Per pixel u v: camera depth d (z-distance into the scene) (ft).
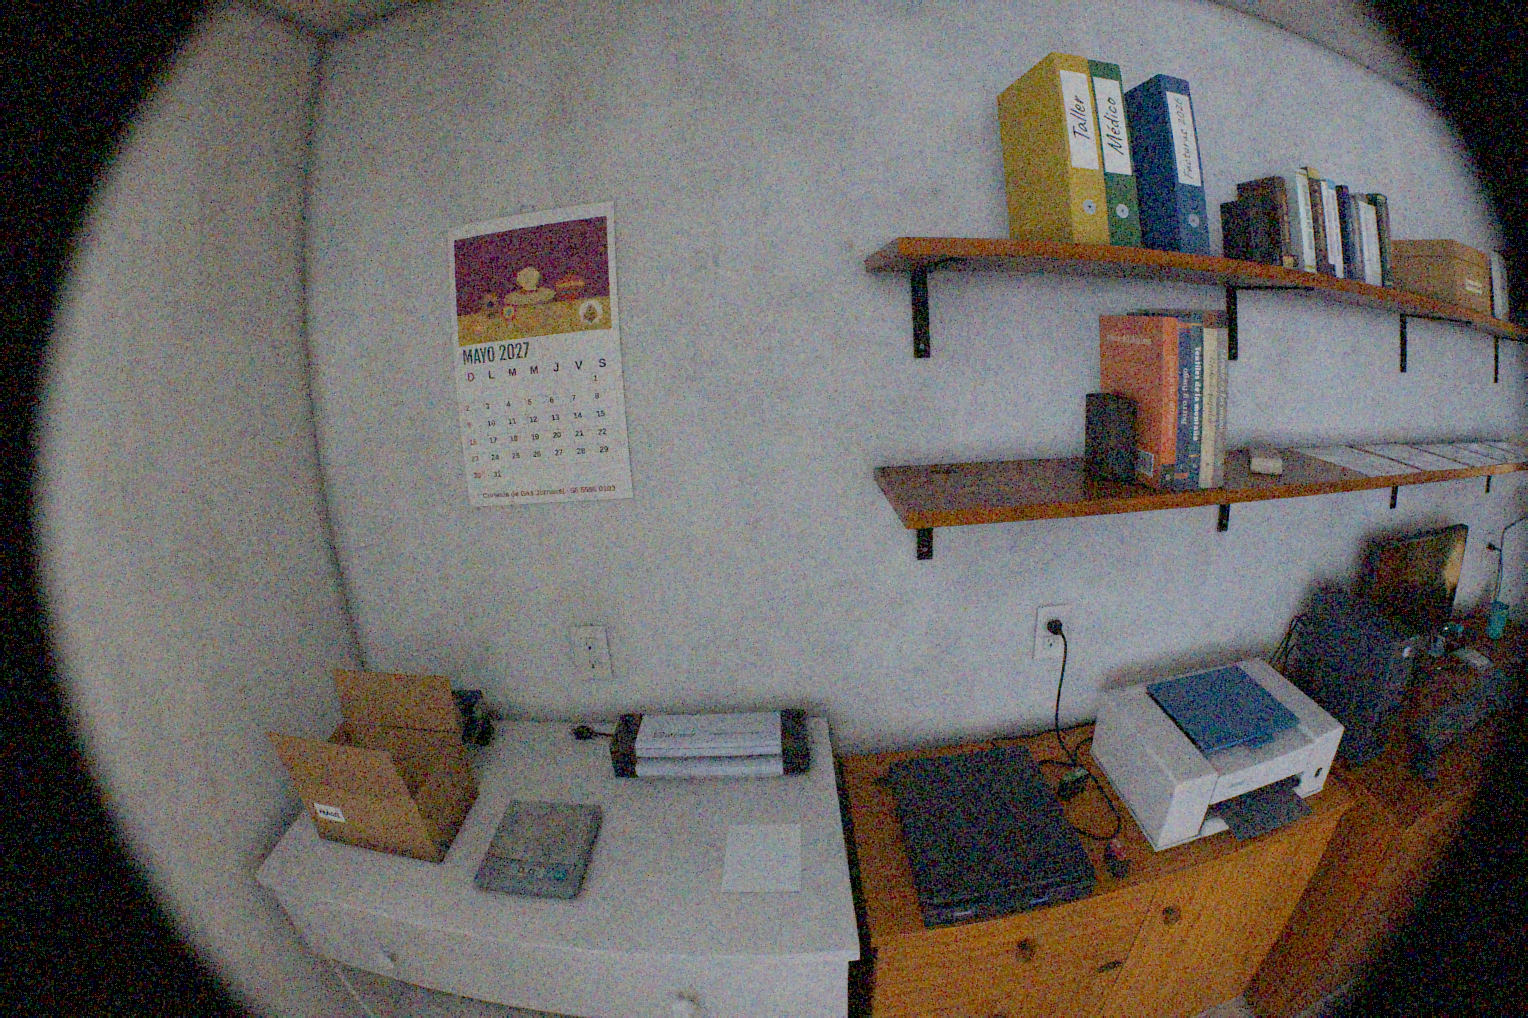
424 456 3.898
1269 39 3.316
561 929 2.468
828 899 2.700
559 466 3.929
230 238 2.731
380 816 2.723
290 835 2.729
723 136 3.539
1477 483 4.199
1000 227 3.693
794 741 3.653
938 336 3.833
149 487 2.202
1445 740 2.851
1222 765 2.998
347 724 3.310
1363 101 3.386
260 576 3.134
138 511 2.110
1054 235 3.019
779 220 3.663
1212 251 3.725
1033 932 2.877
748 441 3.941
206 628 2.572
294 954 2.481
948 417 3.940
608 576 4.101
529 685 4.263
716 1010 2.525
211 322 2.666
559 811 3.211
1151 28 3.355
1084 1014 3.161
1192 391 3.021
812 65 3.448
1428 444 3.946
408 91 3.349
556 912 2.573
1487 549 4.368
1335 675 3.471
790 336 3.814
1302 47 3.310
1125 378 3.396
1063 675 4.055
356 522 3.980
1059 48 3.417
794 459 3.971
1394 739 3.187
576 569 4.086
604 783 3.613
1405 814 2.467
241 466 3.010
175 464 2.416
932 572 4.150
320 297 3.630
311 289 3.613
